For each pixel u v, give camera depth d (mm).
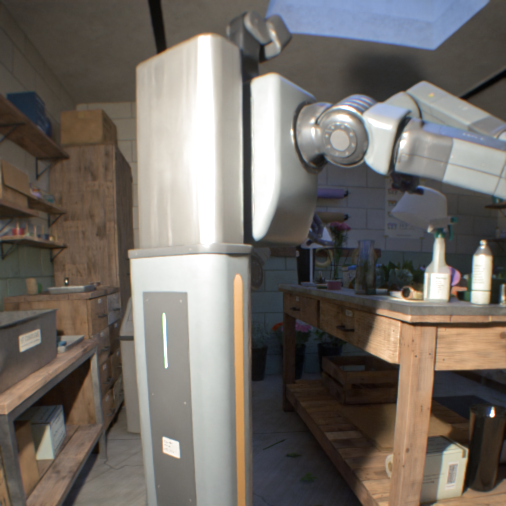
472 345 1242
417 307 1151
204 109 661
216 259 701
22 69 2334
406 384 1256
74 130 2923
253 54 821
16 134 2128
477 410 1567
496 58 2633
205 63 642
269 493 2025
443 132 661
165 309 771
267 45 846
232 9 2241
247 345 783
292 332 3066
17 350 1344
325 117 713
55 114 3019
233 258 722
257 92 723
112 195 3010
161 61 692
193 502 826
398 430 1319
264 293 4179
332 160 763
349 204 4070
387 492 1566
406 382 1256
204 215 702
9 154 2258
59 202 2974
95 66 2875
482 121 758
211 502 801
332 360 3038
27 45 2371
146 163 760
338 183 4012
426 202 1328
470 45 2504
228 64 662
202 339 733
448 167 678
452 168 676
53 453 1886
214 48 638
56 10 2110
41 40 2419
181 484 837
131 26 2373
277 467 2299
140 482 2132
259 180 759
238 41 800
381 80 3194
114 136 3264
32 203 2461
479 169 658
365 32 2549
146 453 893
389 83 3242
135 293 819
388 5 2516
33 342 1484
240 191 734
